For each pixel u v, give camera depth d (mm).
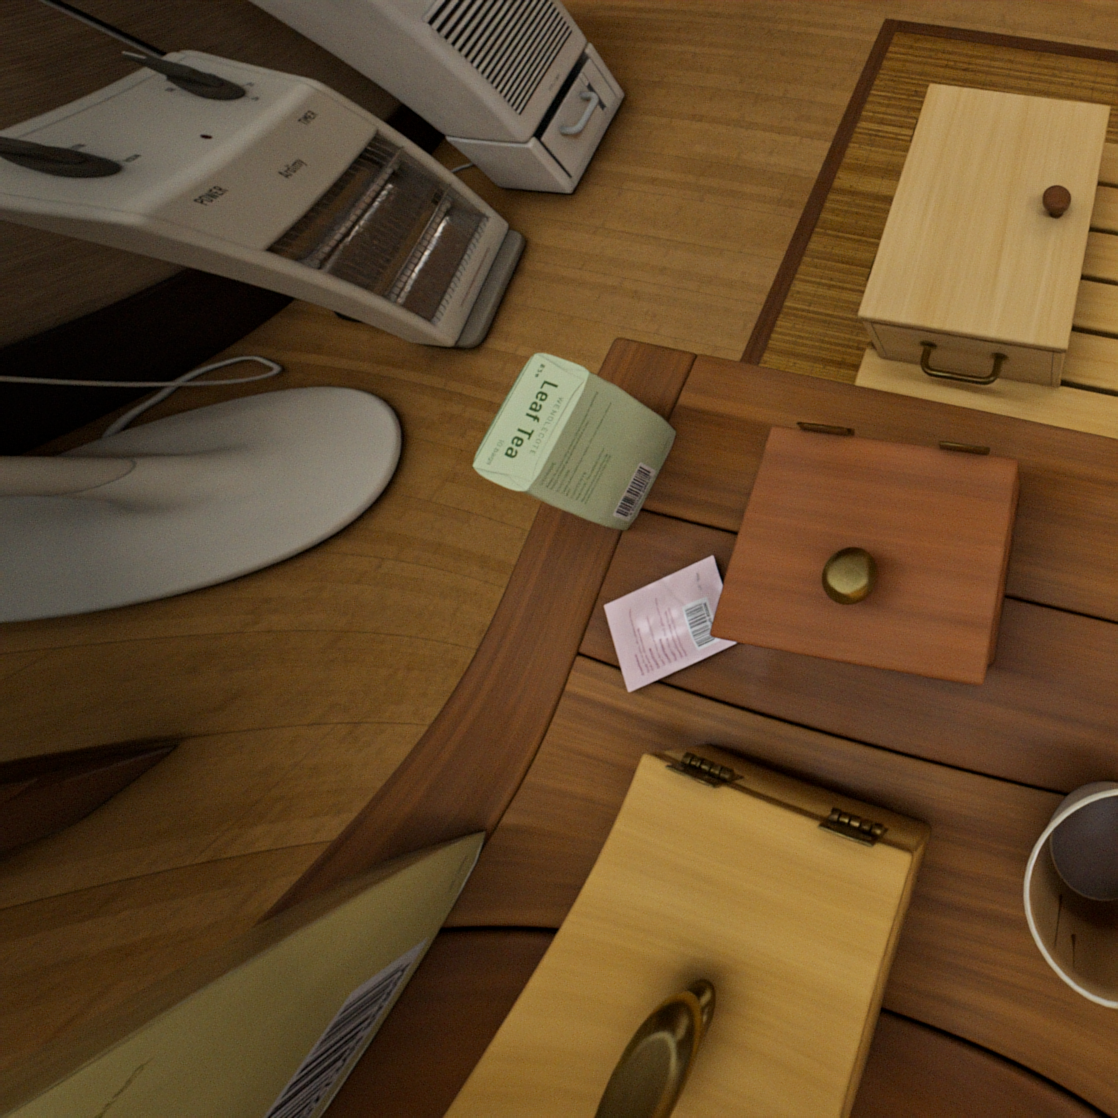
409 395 1192
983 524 297
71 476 1015
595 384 306
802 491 305
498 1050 236
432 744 319
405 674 1007
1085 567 346
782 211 1327
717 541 356
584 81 1313
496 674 330
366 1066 287
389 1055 287
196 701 1019
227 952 266
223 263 957
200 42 1195
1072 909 267
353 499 1090
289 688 1013
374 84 1328
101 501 1090
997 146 702
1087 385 710
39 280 1144
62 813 970
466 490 1118
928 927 285
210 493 1073
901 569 291
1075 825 296
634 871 247
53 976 937
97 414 1187
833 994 232
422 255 1171
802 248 1292
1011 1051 270
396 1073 285
